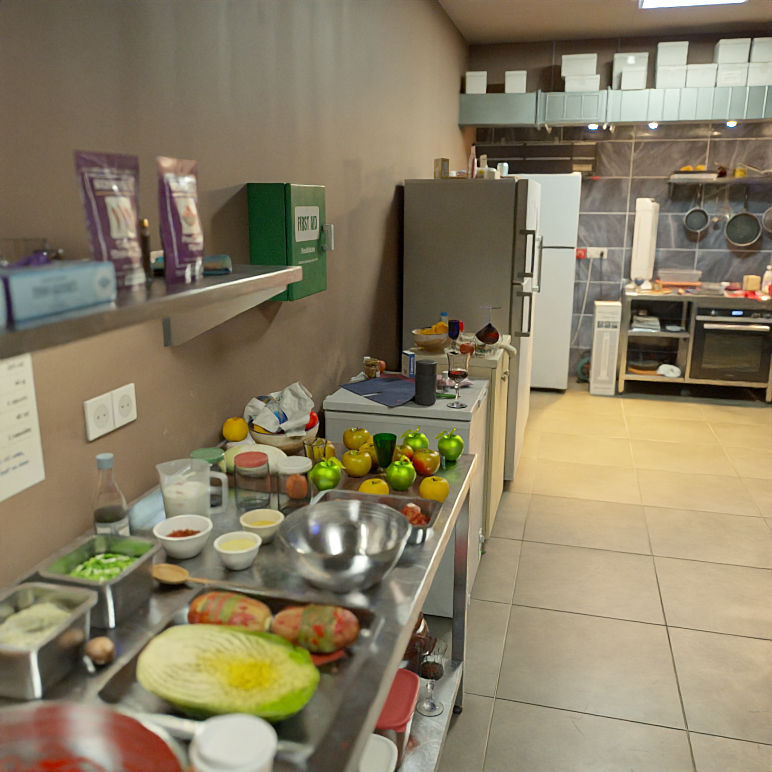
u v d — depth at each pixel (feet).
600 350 20.156
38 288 3.039
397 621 4.247
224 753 2.675
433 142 15.663
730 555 11.133
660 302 21.385
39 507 4.577
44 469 4.598
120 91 5.089
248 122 7.045
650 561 10.935
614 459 15.280
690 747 7.209
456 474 6.547
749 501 13.158
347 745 3.276
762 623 9.332
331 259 9.687
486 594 9.992
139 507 5.442
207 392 6.606
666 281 20.759
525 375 15.014
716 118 17.273
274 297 7.308
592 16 16.357
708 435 16.893
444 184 12.621
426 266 13.043
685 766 6.956
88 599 3.852
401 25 12.404
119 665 3.622
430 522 5.180
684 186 20.491
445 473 6.570
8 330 2.751
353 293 10.749
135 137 5.294
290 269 5.330
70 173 4.649
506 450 13.483
